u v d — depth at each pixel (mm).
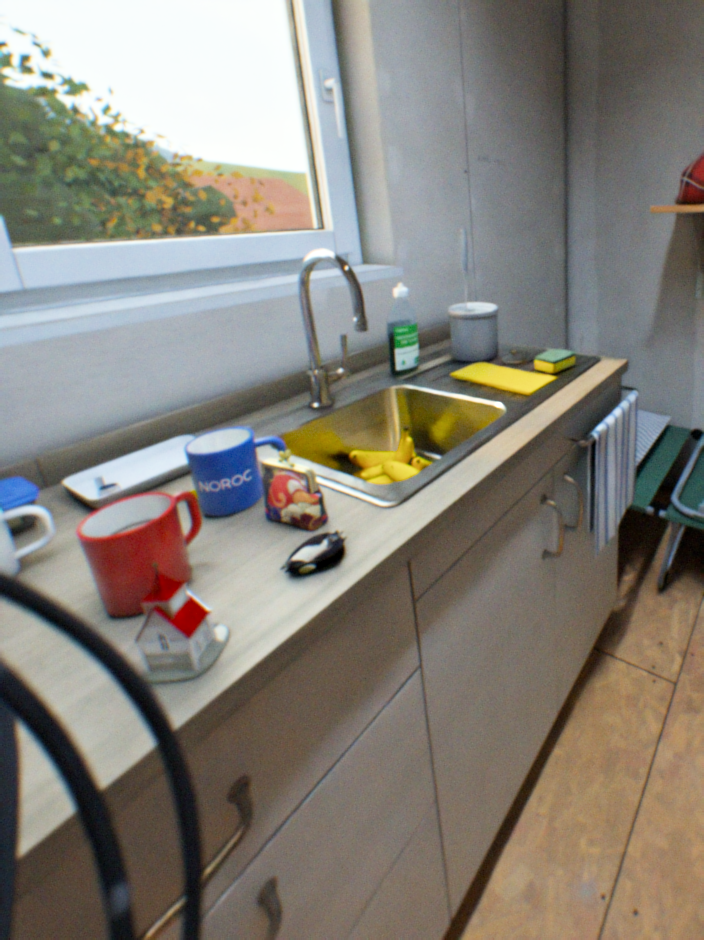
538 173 1929
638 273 2093
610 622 1564
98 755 371
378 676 610
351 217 1332
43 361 733
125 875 119
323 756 546
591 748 1203
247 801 444
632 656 1445
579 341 2315
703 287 1979
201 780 427
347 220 1296
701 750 1195
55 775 358
